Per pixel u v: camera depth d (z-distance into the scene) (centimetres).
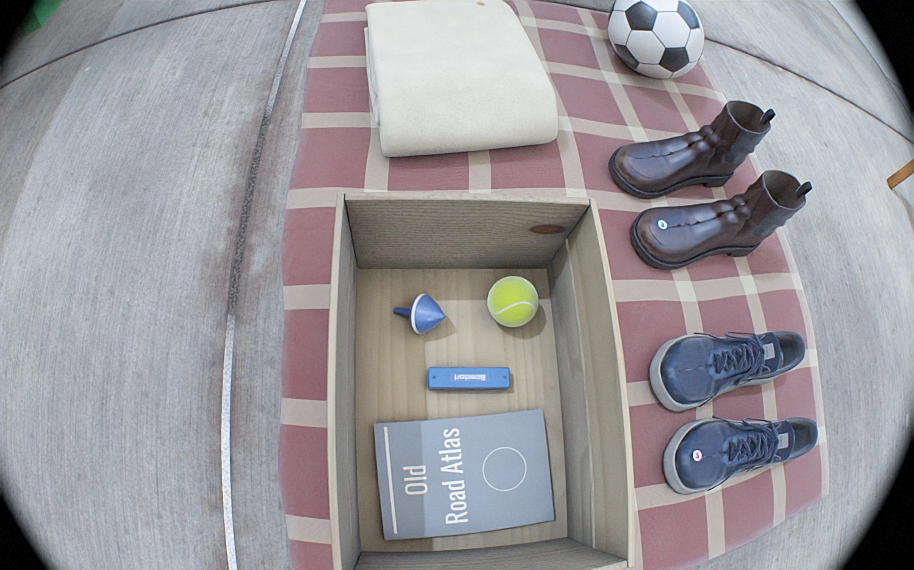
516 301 56.1
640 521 52.9
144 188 67.5
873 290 73.5
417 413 56.0
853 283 73.3
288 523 49.8
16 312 55.6
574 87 82.3
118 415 52.8
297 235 65.0
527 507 50.7
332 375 39.3
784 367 55.2
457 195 47.4
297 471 52.7
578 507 48.5
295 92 77.2
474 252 59.2
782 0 134.5
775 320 66.6
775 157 84.0
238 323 60.4
